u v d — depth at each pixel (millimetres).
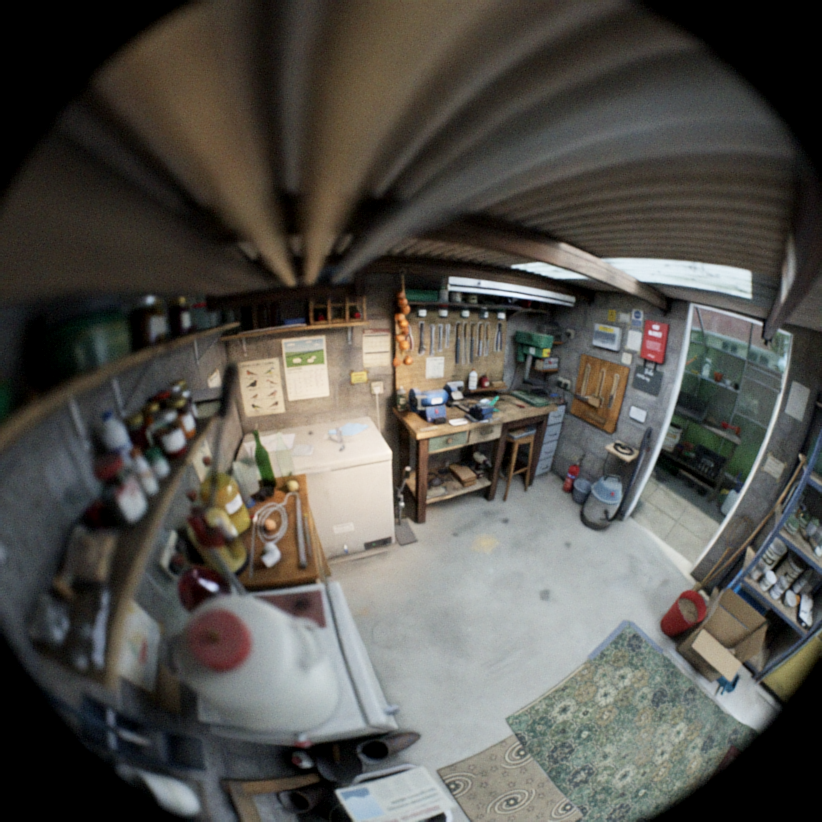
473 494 2462
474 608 1383
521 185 449
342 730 316
